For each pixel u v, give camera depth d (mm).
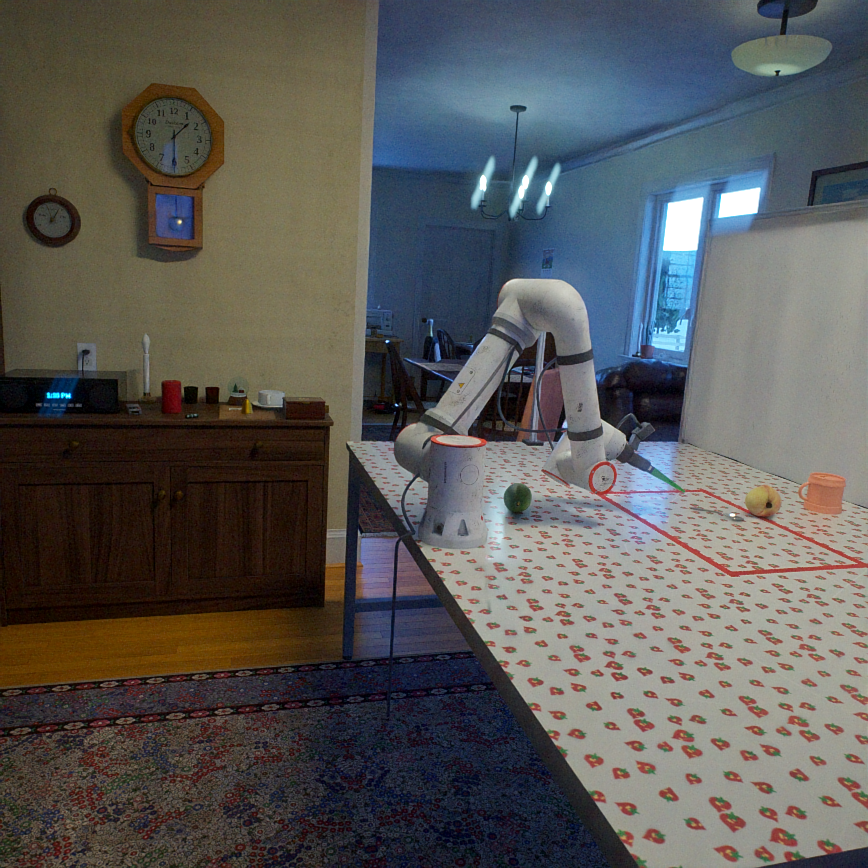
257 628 2736
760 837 718
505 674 1003
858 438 1996
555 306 1539
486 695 2364
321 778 1921
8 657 2431
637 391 3539
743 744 869
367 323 8267
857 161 3810
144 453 2644
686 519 1769
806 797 781
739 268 2476
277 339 3116
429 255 8524
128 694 2249
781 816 749
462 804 1854
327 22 2919
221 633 2681
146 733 2063
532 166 7361
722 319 2555
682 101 4689
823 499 1892
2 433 2505
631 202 5973
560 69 4182
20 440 2525
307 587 2917
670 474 2228
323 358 3184
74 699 2206
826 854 702
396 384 5253
